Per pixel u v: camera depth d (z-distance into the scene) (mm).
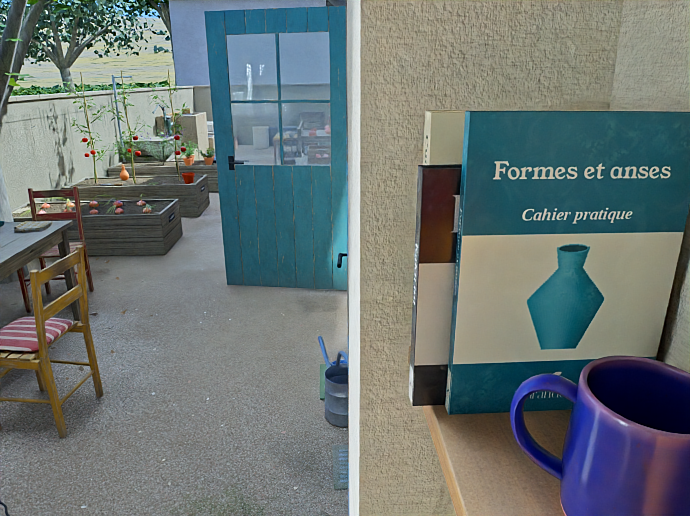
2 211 4359
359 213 532
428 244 385
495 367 407
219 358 3219
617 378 326
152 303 4022
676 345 405
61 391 2874
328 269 4155
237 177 4005
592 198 363
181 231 5731
